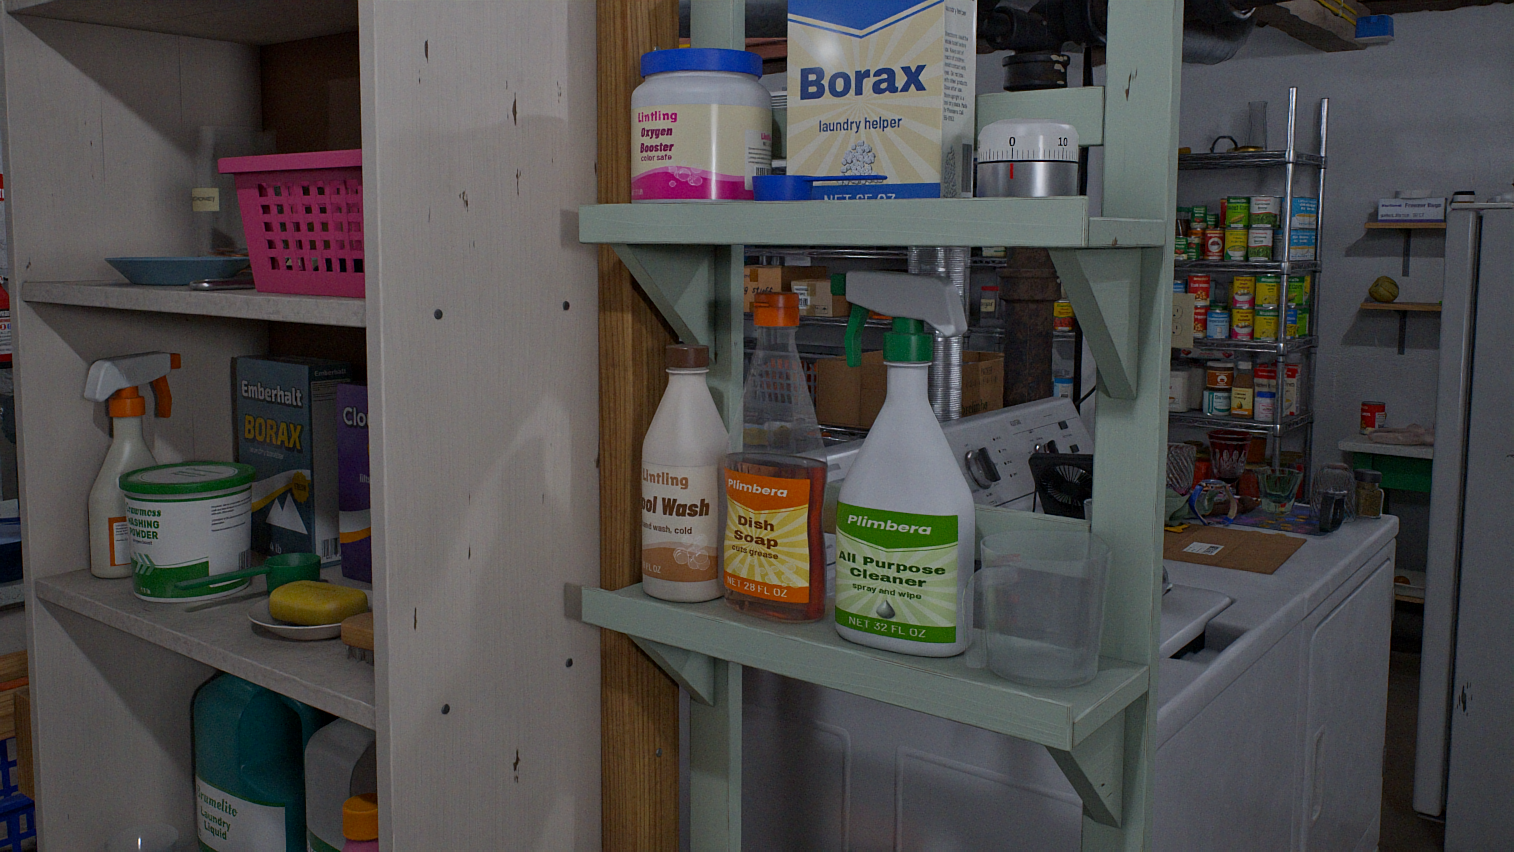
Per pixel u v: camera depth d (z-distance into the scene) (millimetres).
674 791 1115
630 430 1042
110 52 1300
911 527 856
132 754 1365
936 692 802
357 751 1199
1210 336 4441
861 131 894
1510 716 2826
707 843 1111
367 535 1252
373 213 882
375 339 891
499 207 964
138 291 1104
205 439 1408
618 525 1057
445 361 932
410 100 893
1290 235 4246
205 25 1289
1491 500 2818
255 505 1372
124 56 1311
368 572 1257
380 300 885
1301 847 1971
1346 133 4567
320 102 1369
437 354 926
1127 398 845
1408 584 4357
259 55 1431
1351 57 4539
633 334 1036
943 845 1547
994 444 2458
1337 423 4658
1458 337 2834
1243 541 2196
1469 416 2861
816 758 1657
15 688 1326
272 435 1337
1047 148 771
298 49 1387
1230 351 4594
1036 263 2972
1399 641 4528
